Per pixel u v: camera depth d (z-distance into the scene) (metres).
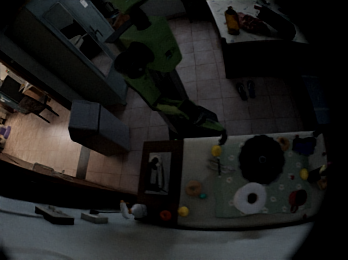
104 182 2.078
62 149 2.714
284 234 0.412
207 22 2.426
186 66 2.214
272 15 0.988
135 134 2.144
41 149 3.082
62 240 0.337
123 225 0.755
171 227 0.834
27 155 3.352
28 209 0.533
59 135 2.911
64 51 1.415
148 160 1.040
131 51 0.589
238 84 1.761
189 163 0.913
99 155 2.276
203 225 0.753
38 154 3.082
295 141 0.613
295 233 0.374
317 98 0.984
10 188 0.882
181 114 0.673
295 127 1.299
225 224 0.705
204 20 2.480
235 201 0.614
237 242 0.455
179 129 1.501
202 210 0.786
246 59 1.522
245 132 1.565
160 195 0.925
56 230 0.405
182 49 2.382
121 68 0.605
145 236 0.577
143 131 2.109
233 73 1.781
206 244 0.474
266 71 1.576
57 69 1.687
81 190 2.130
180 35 2.546
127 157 2.068
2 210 0.338
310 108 1.064
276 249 0.287
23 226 0.318
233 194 0.746
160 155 0.994
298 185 0.585
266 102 1.550
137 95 2.385
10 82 3.301
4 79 3.174
